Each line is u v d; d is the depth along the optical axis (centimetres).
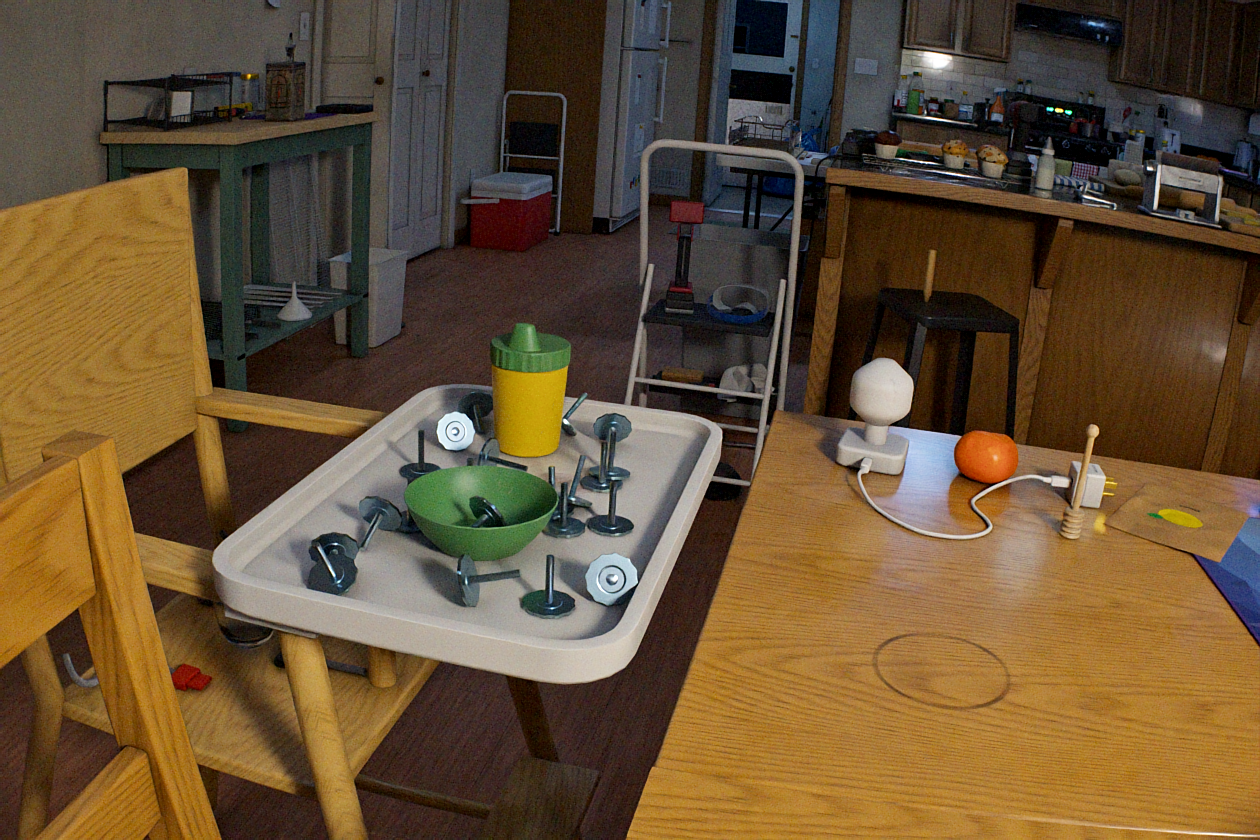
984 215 268.0
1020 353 276.8
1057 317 272.0
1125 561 90.3
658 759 61.6
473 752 178.7
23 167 257.9
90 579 48.5
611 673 68.9
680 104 770.0
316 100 414.9
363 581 76.4
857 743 63.9
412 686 101.0
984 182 257.1
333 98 420.5
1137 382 272.2
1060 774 60.8
